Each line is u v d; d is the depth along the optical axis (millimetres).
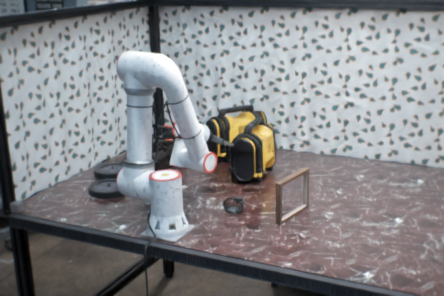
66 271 3870
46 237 4351
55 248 4182
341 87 3038
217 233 2290
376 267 2015
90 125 3010
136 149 2273
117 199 2635
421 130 2932
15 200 2550
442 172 2862
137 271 3433
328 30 2992
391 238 2216
